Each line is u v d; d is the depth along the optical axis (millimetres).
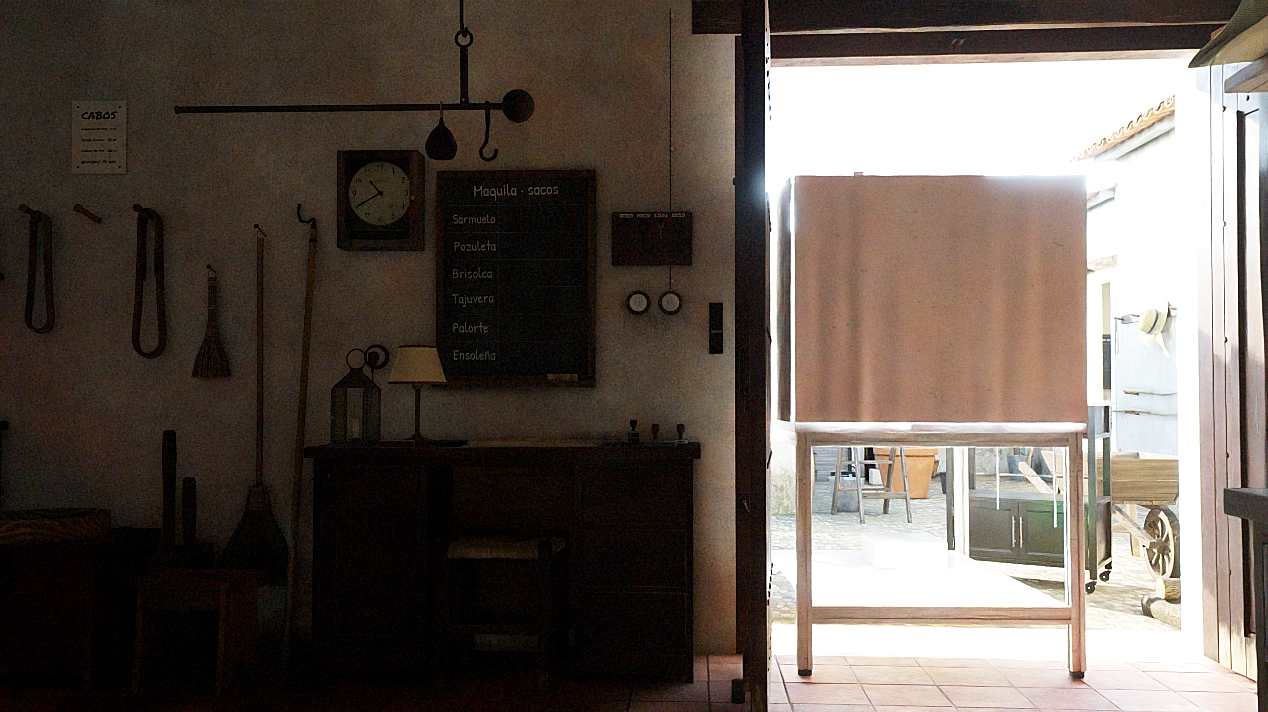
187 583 3603
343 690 3631
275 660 4043
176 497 4244
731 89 4171
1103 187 10215
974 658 4070
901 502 9798
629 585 3719
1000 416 3819
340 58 4255
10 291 4298
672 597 3710
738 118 4168
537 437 4177
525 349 4172
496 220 4191
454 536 4170
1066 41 4112
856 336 3809
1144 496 6025
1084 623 3814
